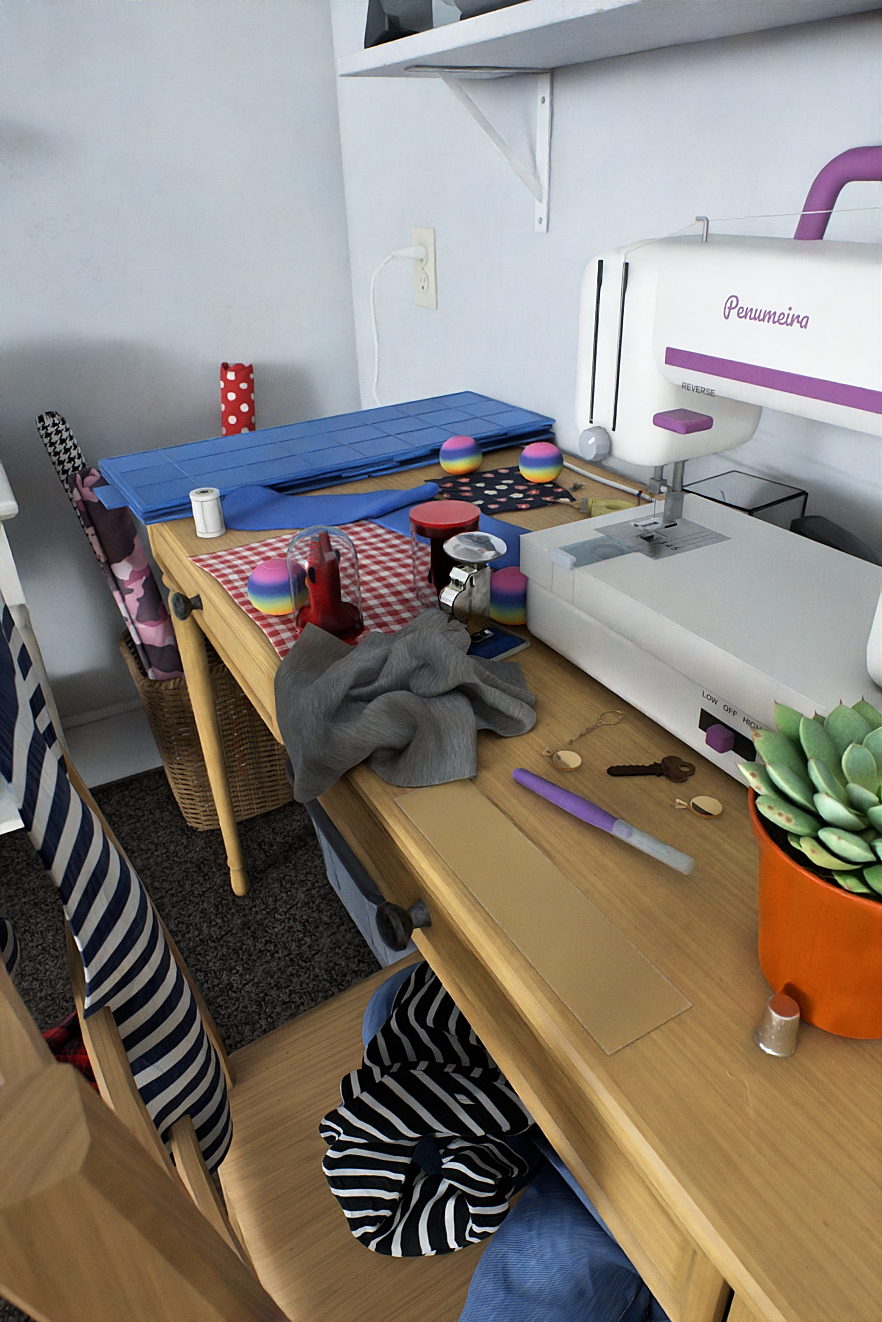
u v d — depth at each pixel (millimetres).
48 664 1630
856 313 394
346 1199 540
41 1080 184
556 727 574
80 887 361
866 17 662
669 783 519
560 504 948
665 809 498
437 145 1227
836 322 404
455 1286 569
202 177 1406
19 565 1528
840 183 464
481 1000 487
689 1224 311
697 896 439
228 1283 221
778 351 436
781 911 353
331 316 1607
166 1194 207
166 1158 341
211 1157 521
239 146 1412
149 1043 441
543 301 1109
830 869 337
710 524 646
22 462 1458
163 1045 449
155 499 939
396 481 1035
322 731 562
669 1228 359
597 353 552
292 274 1540
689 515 663
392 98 1299
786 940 357
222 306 1506
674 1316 371
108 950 386
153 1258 192
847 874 320
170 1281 199
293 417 1655
